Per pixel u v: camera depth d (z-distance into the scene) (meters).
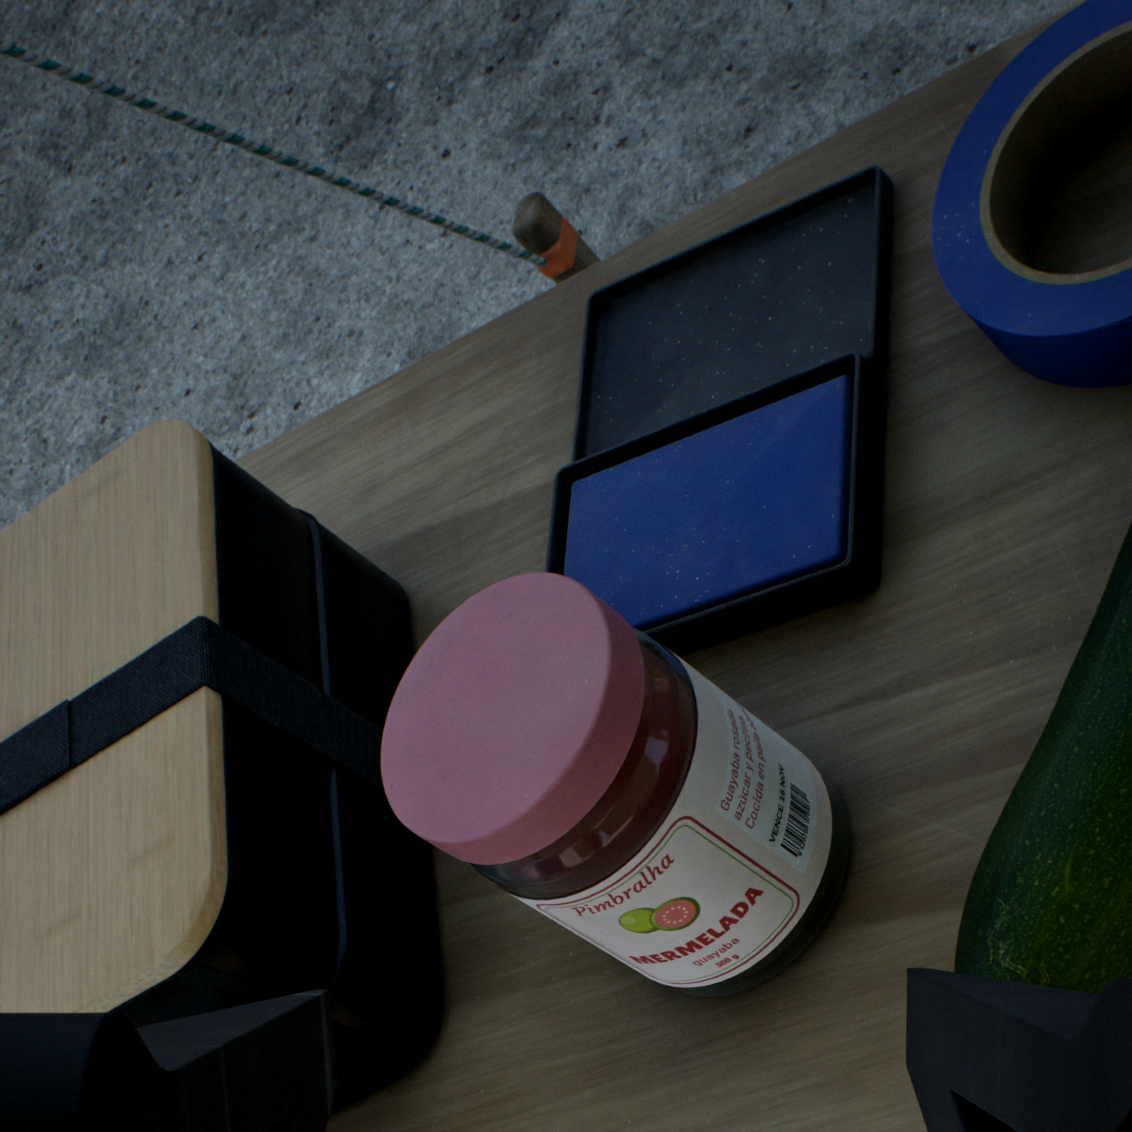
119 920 0.645
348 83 2.432
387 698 0.740
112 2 2.822
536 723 0.560
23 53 1.499
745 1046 0.627
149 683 0.674
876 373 0.676
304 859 0.669
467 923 0.710
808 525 0.661
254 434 2.310
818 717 0.653
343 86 2.436
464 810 0.565
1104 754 0.529
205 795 0.642
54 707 0.698
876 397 0.673
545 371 0.781
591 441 0.748
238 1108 0.200
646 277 0.756
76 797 0.679
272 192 2.448
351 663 0.730
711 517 0.686
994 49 0.704
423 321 2.204
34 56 1.507
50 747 0.692
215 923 0.632
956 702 0.625
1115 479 0.618
